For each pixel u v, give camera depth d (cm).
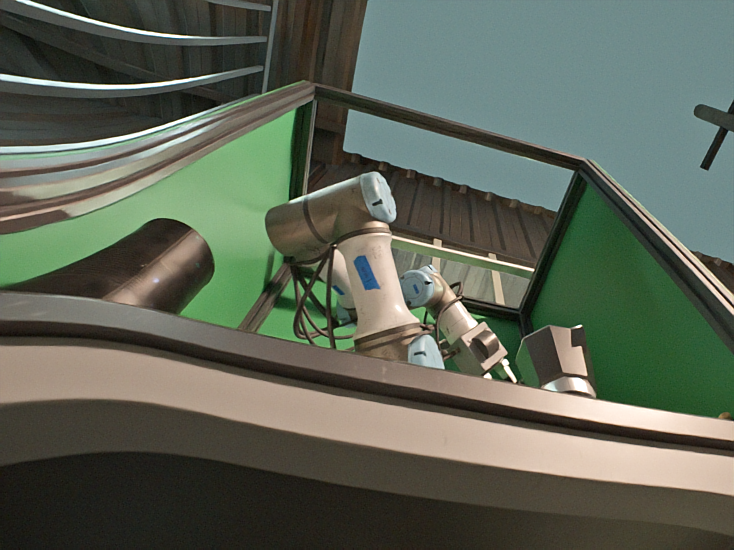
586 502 30.2
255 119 83.5
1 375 25.1
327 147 260.1
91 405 24.3
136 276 38.8
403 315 55.0
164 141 57.3
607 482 29.1
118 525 36.9
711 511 31.5
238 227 96.7
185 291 44.5
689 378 69.1
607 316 100.7
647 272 88.6
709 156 484.2
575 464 29.8
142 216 58.7
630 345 88.6
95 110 233.3
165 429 25.6
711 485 31.0
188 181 69.3
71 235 48.3
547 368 47.4
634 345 87.2
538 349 50.0
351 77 238.9
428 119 121.4
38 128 201.8
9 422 24.3
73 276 36.1
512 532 39.8
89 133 207.1
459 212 278.6
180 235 46.2
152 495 35.7
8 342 26.7
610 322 98.7
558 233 140.6
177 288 43.0
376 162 302.0
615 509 30.8
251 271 112.5
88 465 33.3
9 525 34.9
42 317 27.2
